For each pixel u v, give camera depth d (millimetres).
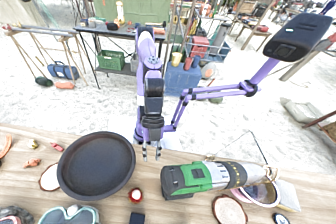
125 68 1772
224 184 171
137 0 1442
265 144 1448
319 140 1534
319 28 208
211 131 1527
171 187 160
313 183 405
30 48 2753
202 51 2068
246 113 1777
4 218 260
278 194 322
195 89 397
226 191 374
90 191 307
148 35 288
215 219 328
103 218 316
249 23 3450
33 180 363
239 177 169
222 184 170
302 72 2764
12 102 1650
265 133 1556
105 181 350
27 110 1575
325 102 2067
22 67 2226
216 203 346
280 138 1519
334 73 2828
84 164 366
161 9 1475
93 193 300
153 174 394
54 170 378
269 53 259
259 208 350
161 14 1512
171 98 1900
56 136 462
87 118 1547
